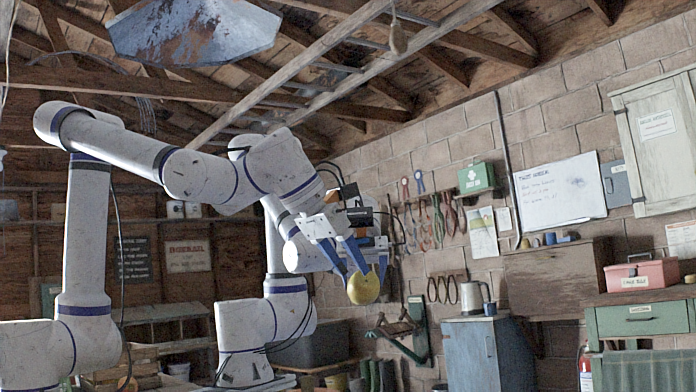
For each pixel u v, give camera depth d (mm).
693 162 2193
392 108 4444
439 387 3653
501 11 3086
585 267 2664
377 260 1292
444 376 3797
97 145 1108
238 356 1645
